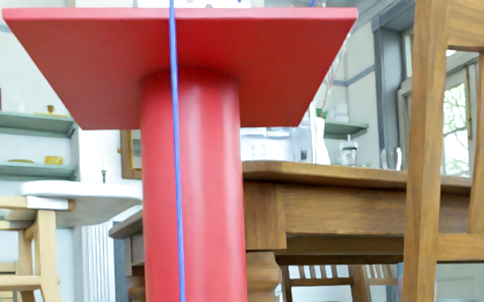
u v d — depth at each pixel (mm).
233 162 656
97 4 3883
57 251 4073
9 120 3798
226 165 646
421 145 808
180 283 483
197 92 631
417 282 824
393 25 4821
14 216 1366
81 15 515
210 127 635
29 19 512
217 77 643
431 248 828
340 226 1118
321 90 5200
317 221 1094
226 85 652
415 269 827
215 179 635
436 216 826
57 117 3825
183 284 484
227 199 644
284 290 2410
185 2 561
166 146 631
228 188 646
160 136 635
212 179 633
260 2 4481
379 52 4863
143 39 561
